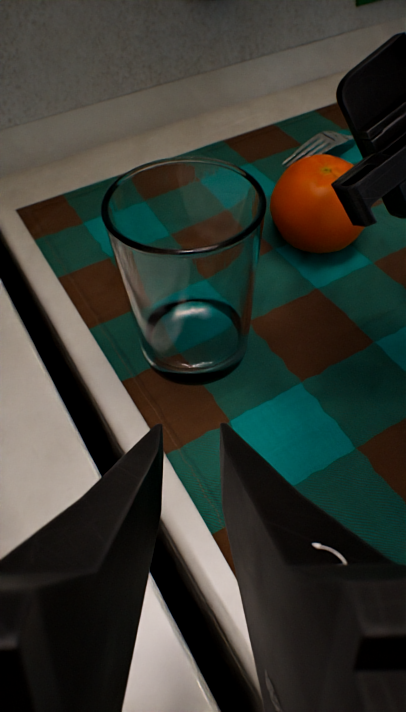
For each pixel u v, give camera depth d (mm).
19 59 368
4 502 230
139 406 258
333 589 54
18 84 374
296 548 75
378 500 225
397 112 173
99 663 73
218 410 256
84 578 64
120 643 85
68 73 387
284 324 291
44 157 404
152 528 107
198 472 235
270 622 81
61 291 313
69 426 254
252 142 417
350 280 313
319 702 61
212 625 238
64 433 251
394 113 173
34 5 359
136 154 411
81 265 327
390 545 213
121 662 87
